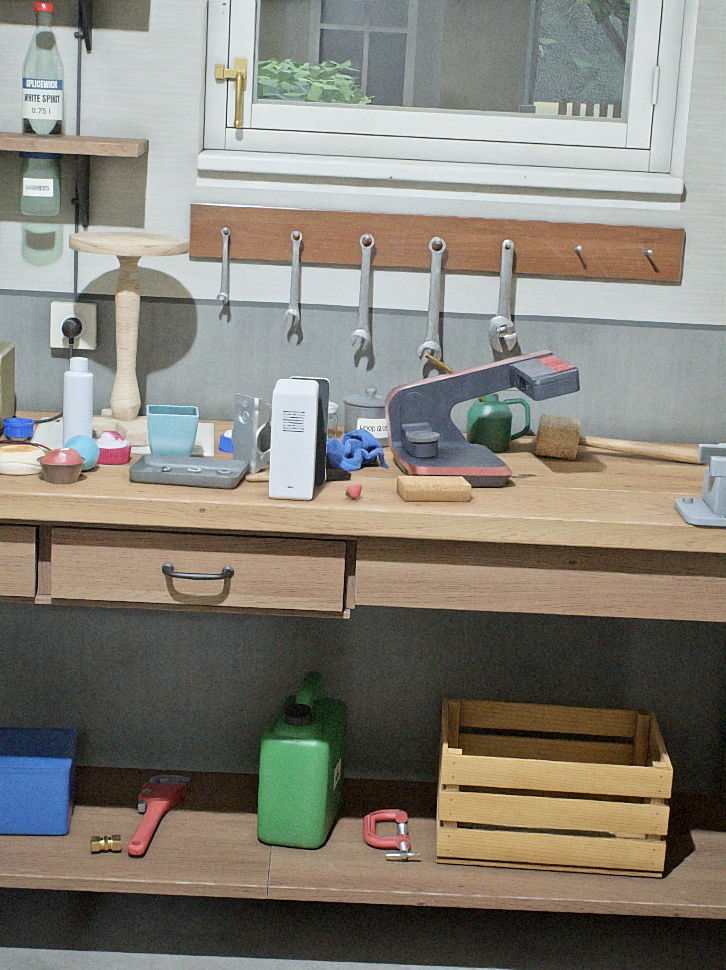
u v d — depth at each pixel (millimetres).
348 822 3430
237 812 3448
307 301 3477
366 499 2962
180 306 3477
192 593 2968
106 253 3152
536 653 3640
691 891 3219
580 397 3524
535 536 2913
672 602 2981
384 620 3622
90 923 3382
